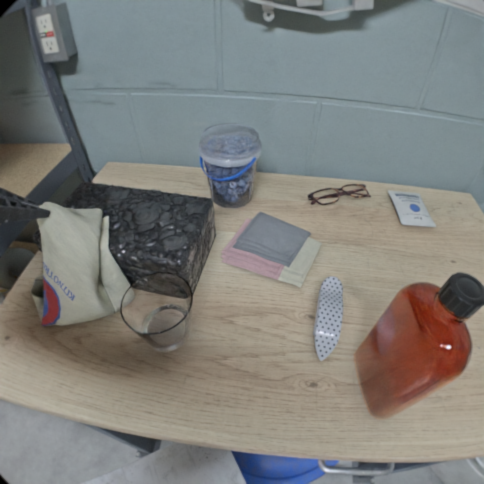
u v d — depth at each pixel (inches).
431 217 23.01
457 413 12.90
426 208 23.79
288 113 23.36
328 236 21.18
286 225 21.01
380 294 17.78
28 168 23.35
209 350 15.14
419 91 20.72
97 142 27.05
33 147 25.91
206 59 20.92
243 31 19.29
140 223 16.53
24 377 13.58
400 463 26.51
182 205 17.93
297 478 29.42
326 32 18.75
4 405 40.49
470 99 20.43
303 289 17.93
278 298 17.44
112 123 25.46
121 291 16.15
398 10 17.04
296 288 17.96
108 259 15.41
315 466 30.49
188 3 18.20
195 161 27.62
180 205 17.94
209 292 17.61
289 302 17.26
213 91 22.78
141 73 22.03
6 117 25.52
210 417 12.92
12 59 21.27
